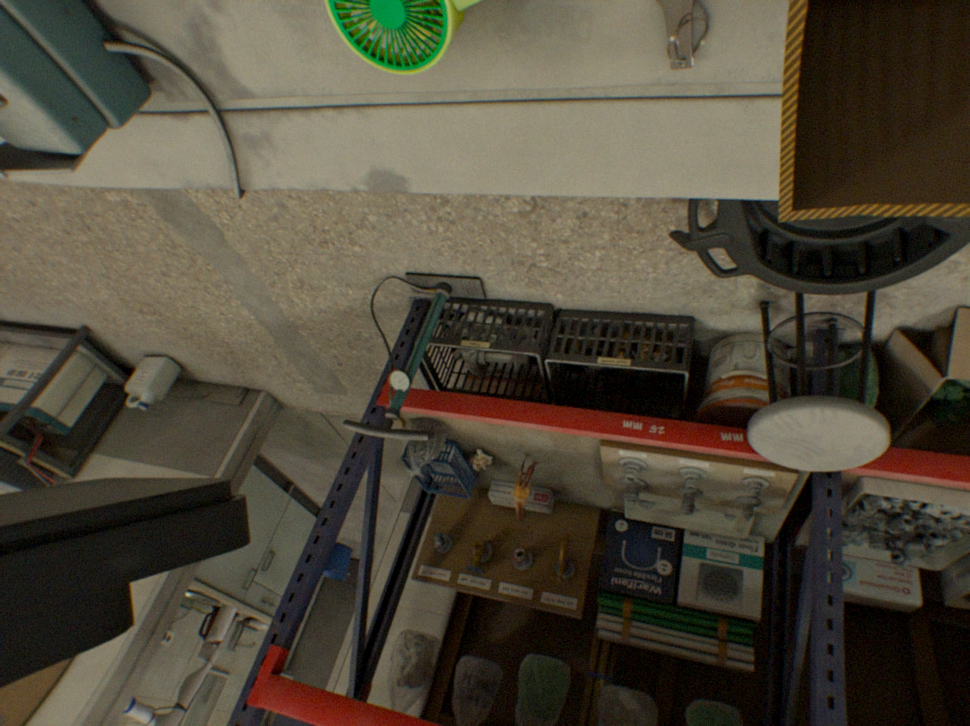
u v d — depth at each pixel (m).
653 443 1.537
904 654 1.894
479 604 2.220
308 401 2.892
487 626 2.172
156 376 2.792
